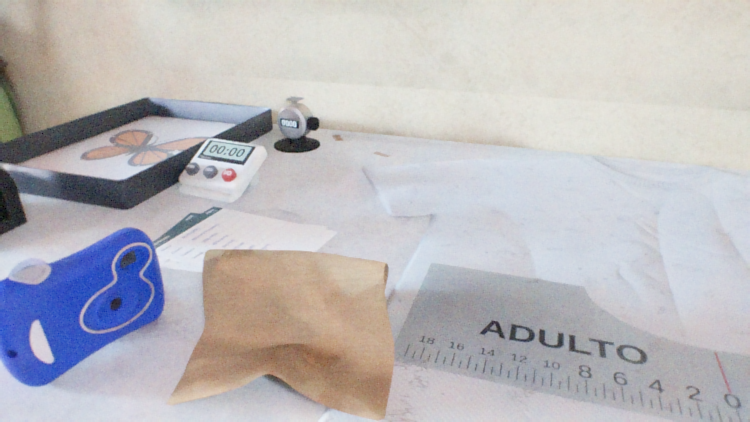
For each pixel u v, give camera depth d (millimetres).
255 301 376
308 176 661
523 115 749
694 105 676
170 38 886
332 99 834
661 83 678
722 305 405
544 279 440
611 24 670
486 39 726
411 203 575
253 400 325
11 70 1029
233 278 381
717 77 656
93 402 324
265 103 876
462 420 305
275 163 704
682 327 382
